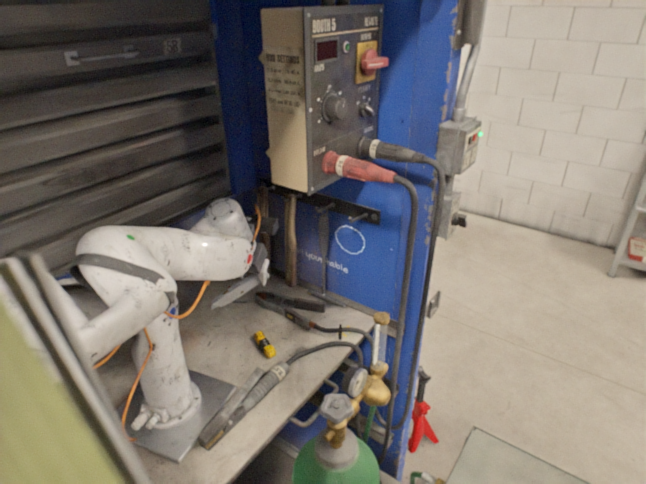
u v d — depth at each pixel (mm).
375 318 842
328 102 779
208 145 1146
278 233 1354
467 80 876
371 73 854
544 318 2615
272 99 786
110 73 922
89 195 929
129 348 1131
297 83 739
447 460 1827
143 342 805
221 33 1054
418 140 952
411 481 905
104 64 867
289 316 1217
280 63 743
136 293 544
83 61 800
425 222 1026
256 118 1211
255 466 1810
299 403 977
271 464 1818
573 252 3272
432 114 910
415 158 865
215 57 1080
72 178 877
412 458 1836
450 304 2741
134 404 962
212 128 1137
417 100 917
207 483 817
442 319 2617
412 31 868
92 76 893
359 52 822
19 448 91
